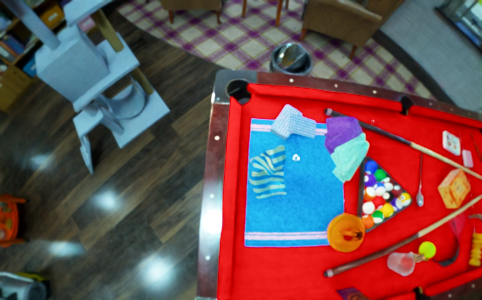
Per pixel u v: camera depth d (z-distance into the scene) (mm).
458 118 725
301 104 757
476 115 740
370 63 1789
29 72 1575
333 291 554
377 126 736
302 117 700
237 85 776
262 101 758
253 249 602
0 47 1116
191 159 1470
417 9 1272
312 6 1370
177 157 1474
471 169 681
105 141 1507
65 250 1216
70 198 1352
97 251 1238
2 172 1387
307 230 616
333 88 740
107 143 1502
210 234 580
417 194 643
